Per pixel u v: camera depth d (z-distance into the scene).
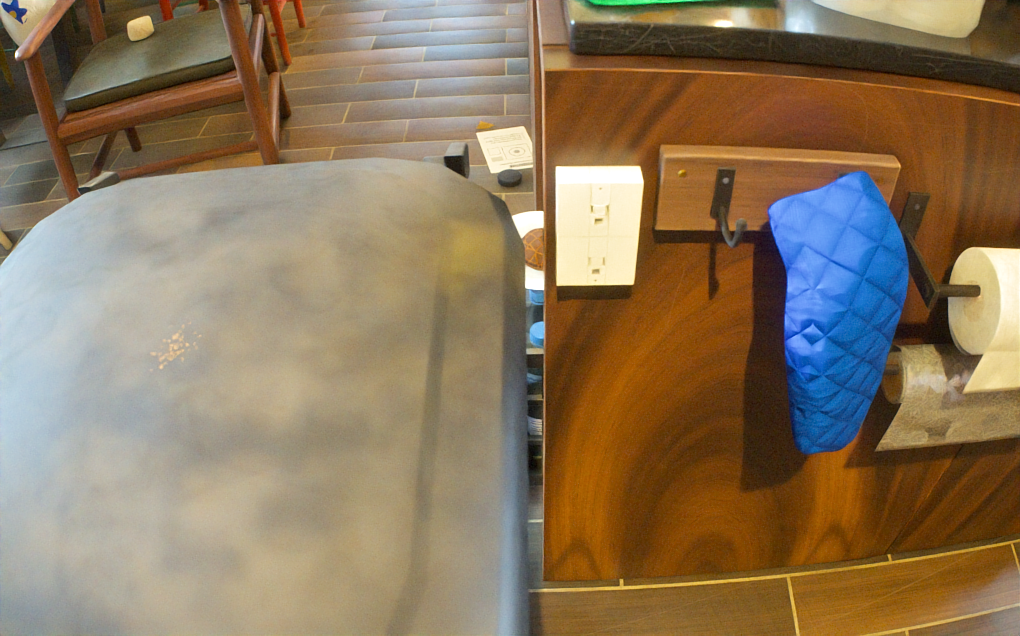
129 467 0.393
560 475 0.959
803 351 0.594
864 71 0.562
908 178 0.613
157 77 1.597
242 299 0.487
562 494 0.994
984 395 0.721
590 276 0.679
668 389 0.832
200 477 0.391
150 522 0.371
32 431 0.411
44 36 1.446
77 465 0.394
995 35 0.580
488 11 2.788
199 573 0.353
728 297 0.728
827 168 0.591
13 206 2.066
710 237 0.673
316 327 0.471
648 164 0.617
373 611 0.353
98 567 0.352
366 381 0.449
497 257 0.560
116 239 0.546
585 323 0.757
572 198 0.616
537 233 1.202
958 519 1.102
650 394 0.839
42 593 0.342
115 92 1.589
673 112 0.579
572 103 0.576
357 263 0.517
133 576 0.350
